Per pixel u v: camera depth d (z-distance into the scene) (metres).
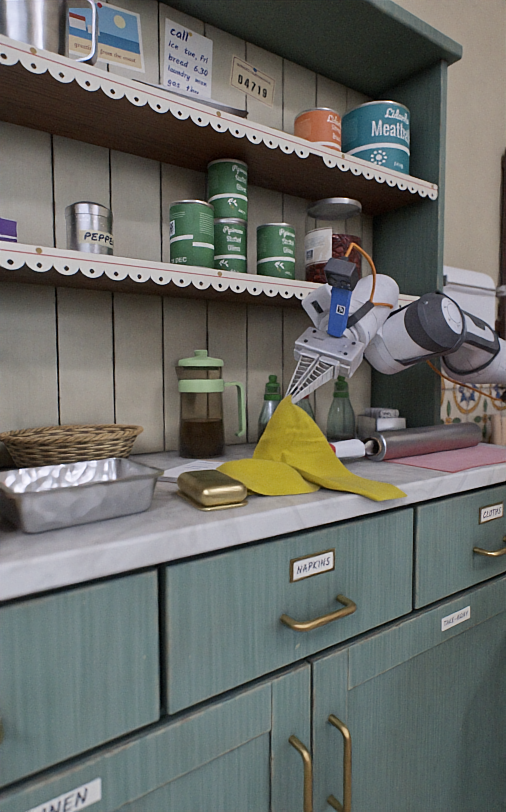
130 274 0.708
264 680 0.574
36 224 0.807
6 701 0.411
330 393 1.194
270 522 0.544
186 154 0.890
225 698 0.542
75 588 0.442
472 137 1.512
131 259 0.707
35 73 0.648
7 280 0.773
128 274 0.727
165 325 0.943
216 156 0.898
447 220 1.461
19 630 0.414
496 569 0.839
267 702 0.569
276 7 0.922
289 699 0.588
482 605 0.819
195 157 0.902
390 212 1.203
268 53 1.046
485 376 1.004
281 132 0.846
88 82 0.669
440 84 1.078
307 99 1.111
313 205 0.992
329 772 0.633
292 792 0.598
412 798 0.742
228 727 0.540
